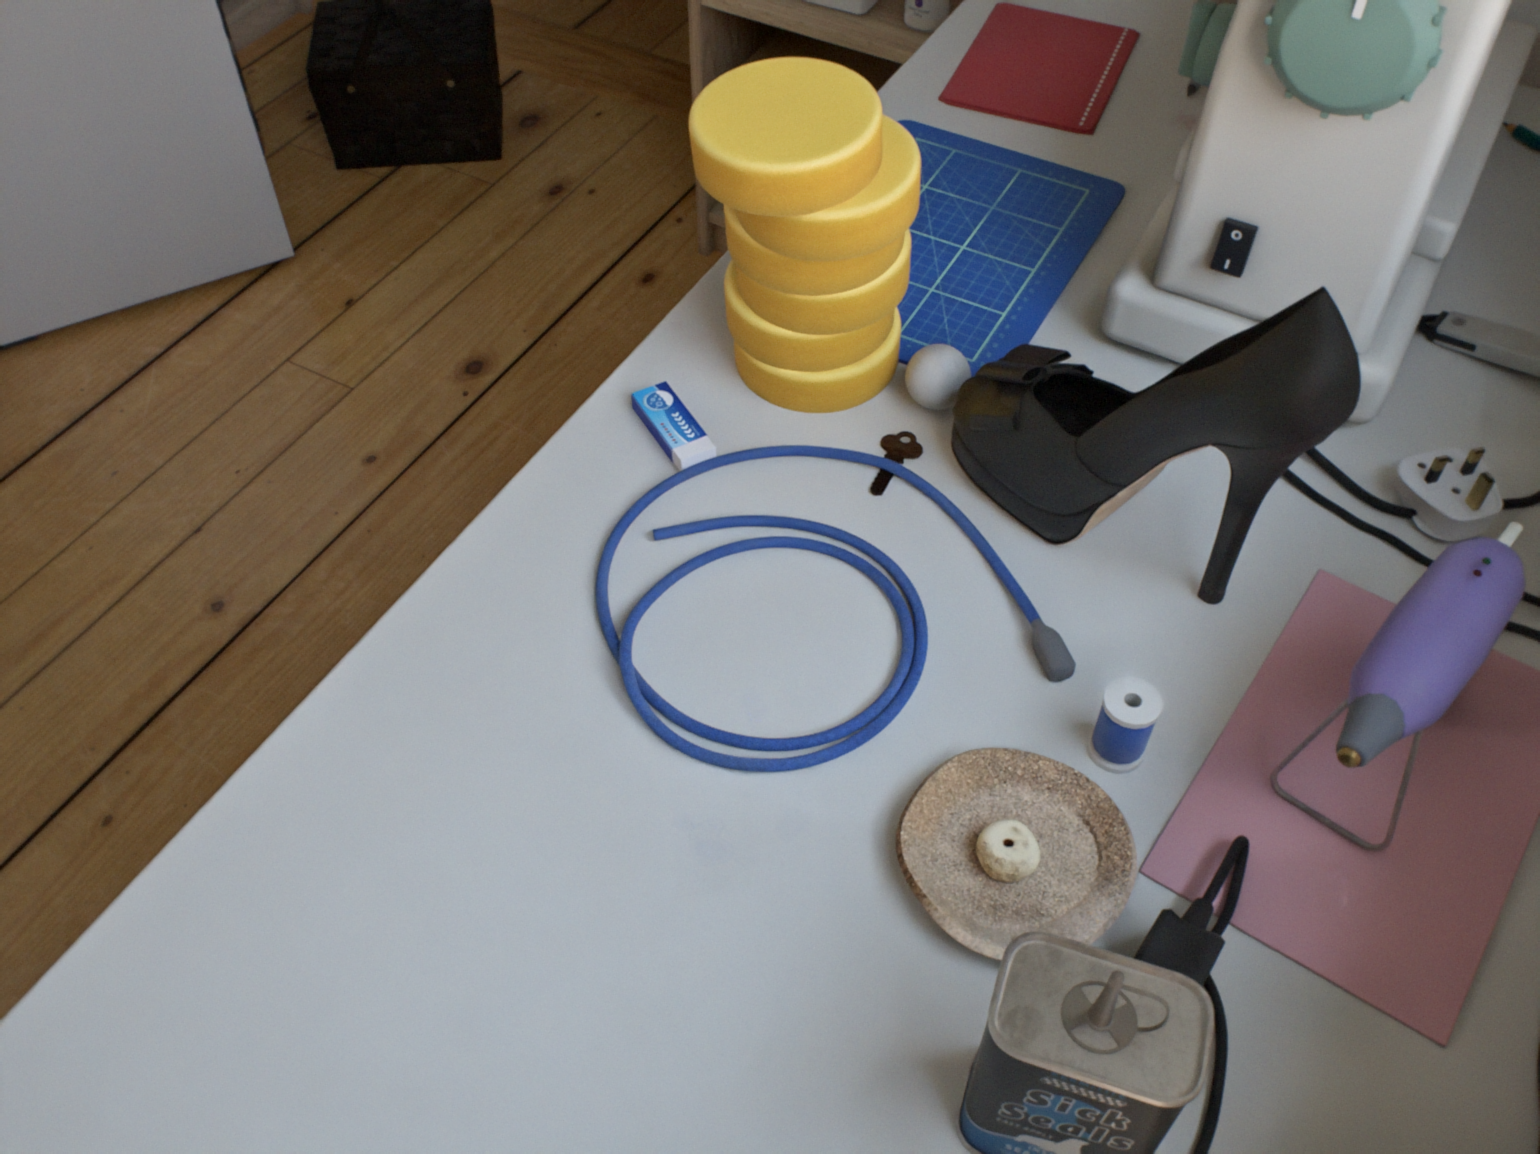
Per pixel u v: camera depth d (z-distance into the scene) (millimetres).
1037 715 692
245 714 1603
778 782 667
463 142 2274
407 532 1783
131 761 1562
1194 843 645
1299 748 644
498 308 2066
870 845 646
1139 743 654
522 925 619
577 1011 594
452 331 2032
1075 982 494
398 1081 574
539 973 605
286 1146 558
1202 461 806
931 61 1081
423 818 653
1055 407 792
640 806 658
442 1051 583
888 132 754
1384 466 804
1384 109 684
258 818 652
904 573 743
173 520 1793
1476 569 603
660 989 600
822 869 637
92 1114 565
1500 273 918
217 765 1559
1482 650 591
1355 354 601
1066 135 1018
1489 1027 592
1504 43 954
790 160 696
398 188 2256
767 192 705
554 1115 566
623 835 648
